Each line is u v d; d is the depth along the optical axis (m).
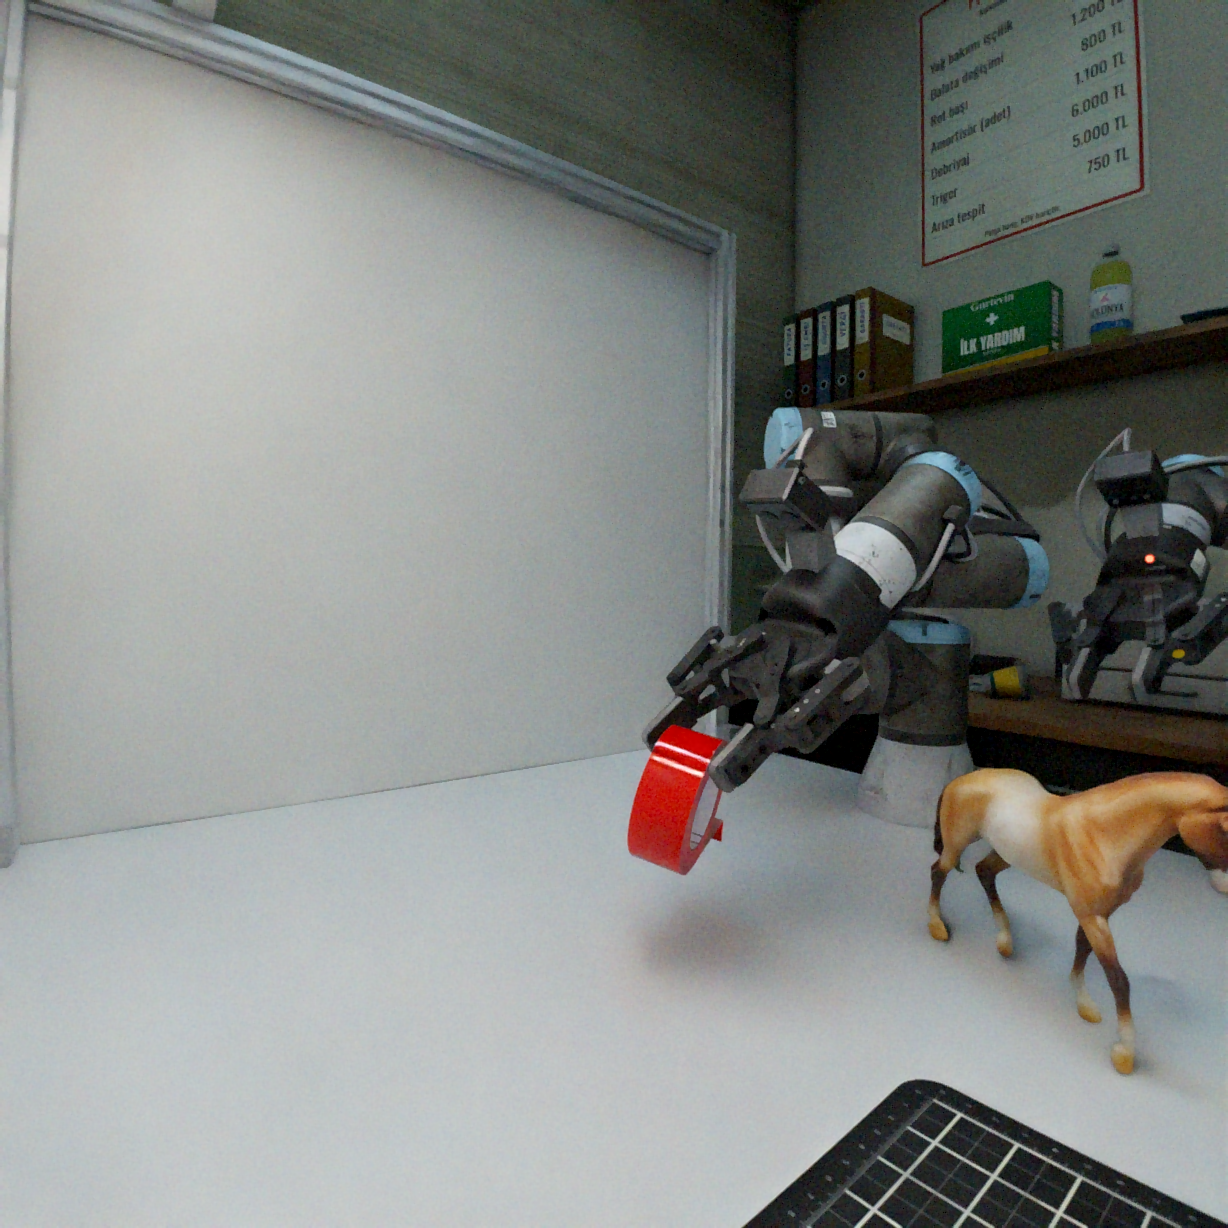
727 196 2.188
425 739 0.829
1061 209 1.687
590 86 1.871
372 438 0.776
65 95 0.590
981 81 1.832
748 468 2.291
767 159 2.289
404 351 0.793
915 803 0.698
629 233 0.974
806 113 2.322
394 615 0.801
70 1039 0.344
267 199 0.698
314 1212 0.252
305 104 0.713
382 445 0.783
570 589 0.942
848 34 2.173
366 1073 0.332
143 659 0.654
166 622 0.665
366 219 0.759
